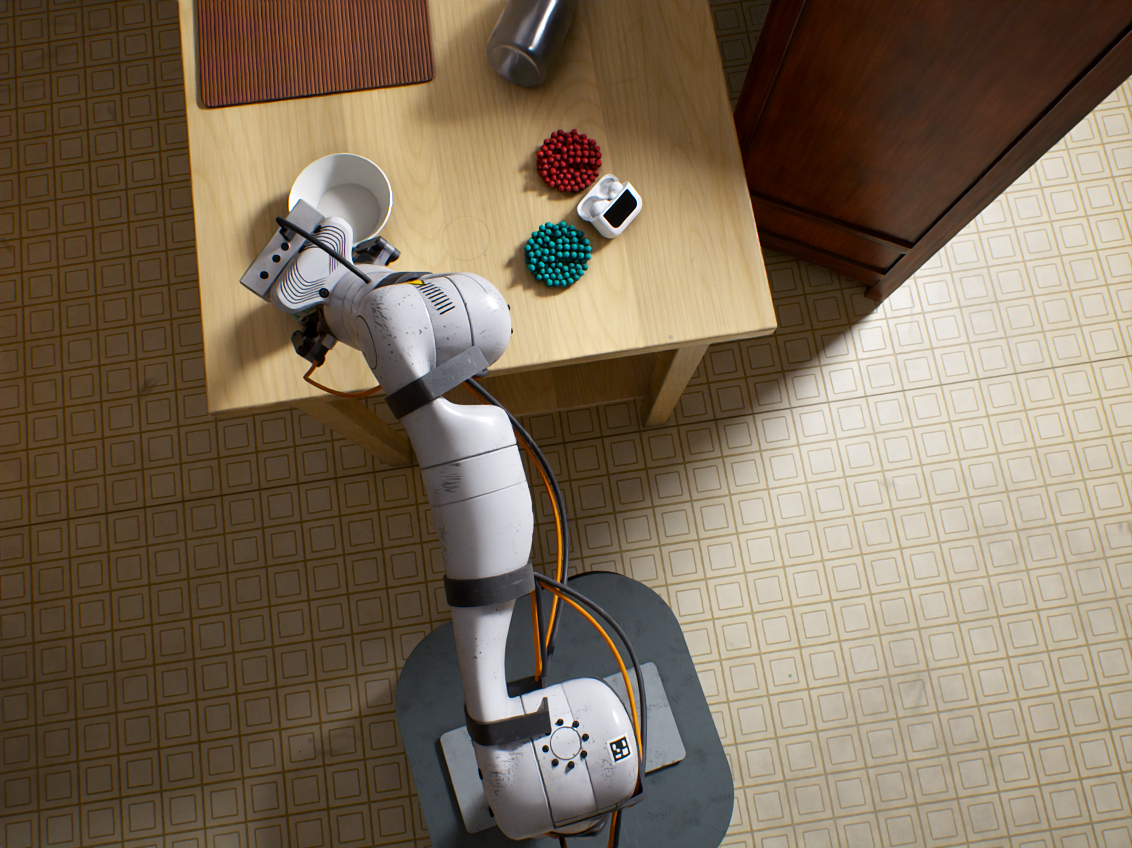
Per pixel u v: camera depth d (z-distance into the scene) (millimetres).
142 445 1637
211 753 1526
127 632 1570
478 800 1213
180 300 1692
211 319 904
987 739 1508
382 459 1520
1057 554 1567
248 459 1628
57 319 1689
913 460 1605
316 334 794
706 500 1598
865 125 1174
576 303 901
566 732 537
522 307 901
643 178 927
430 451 539
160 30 1809
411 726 1244
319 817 1502
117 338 1679
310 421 1640
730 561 1575
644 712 600
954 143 1142
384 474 1618
